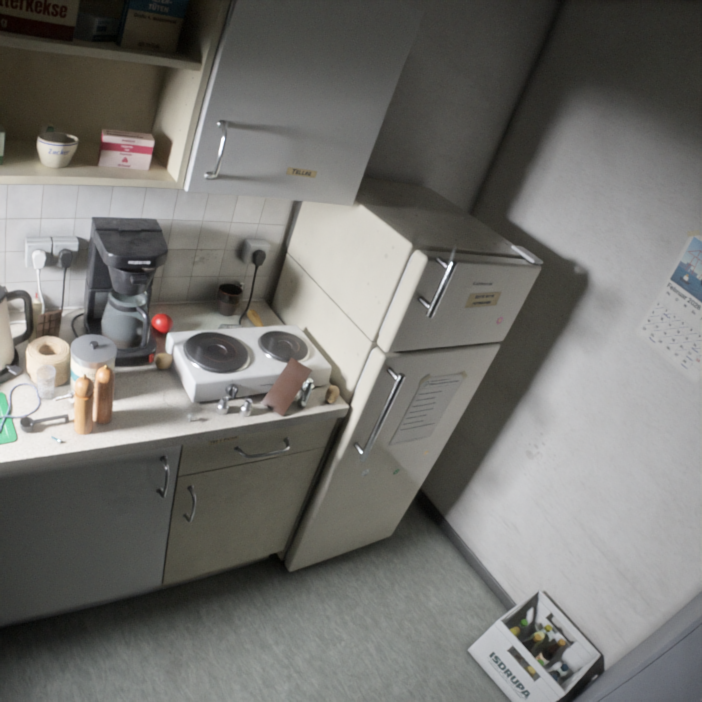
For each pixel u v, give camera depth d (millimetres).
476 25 1671
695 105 1467
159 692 1514
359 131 1353
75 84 1126
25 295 1183
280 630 1877
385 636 1999
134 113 1266
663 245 1644
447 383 1791
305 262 1763
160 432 1266
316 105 1236
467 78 1811
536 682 1784
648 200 1664
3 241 1268
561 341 2010
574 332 1961
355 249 1555
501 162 2135
